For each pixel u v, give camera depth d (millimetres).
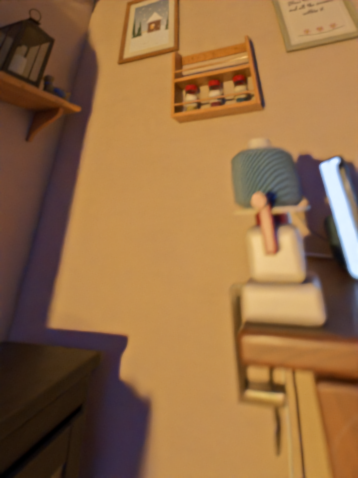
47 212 902
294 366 218
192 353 591
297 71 852
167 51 1072
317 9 936
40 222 891
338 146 702
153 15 1233
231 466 492
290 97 816
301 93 811
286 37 910
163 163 848
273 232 270
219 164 785
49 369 500
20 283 799
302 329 236
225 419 524
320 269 463
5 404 409
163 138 895
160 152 872
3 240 781
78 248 801
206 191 758
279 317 248
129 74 1105
